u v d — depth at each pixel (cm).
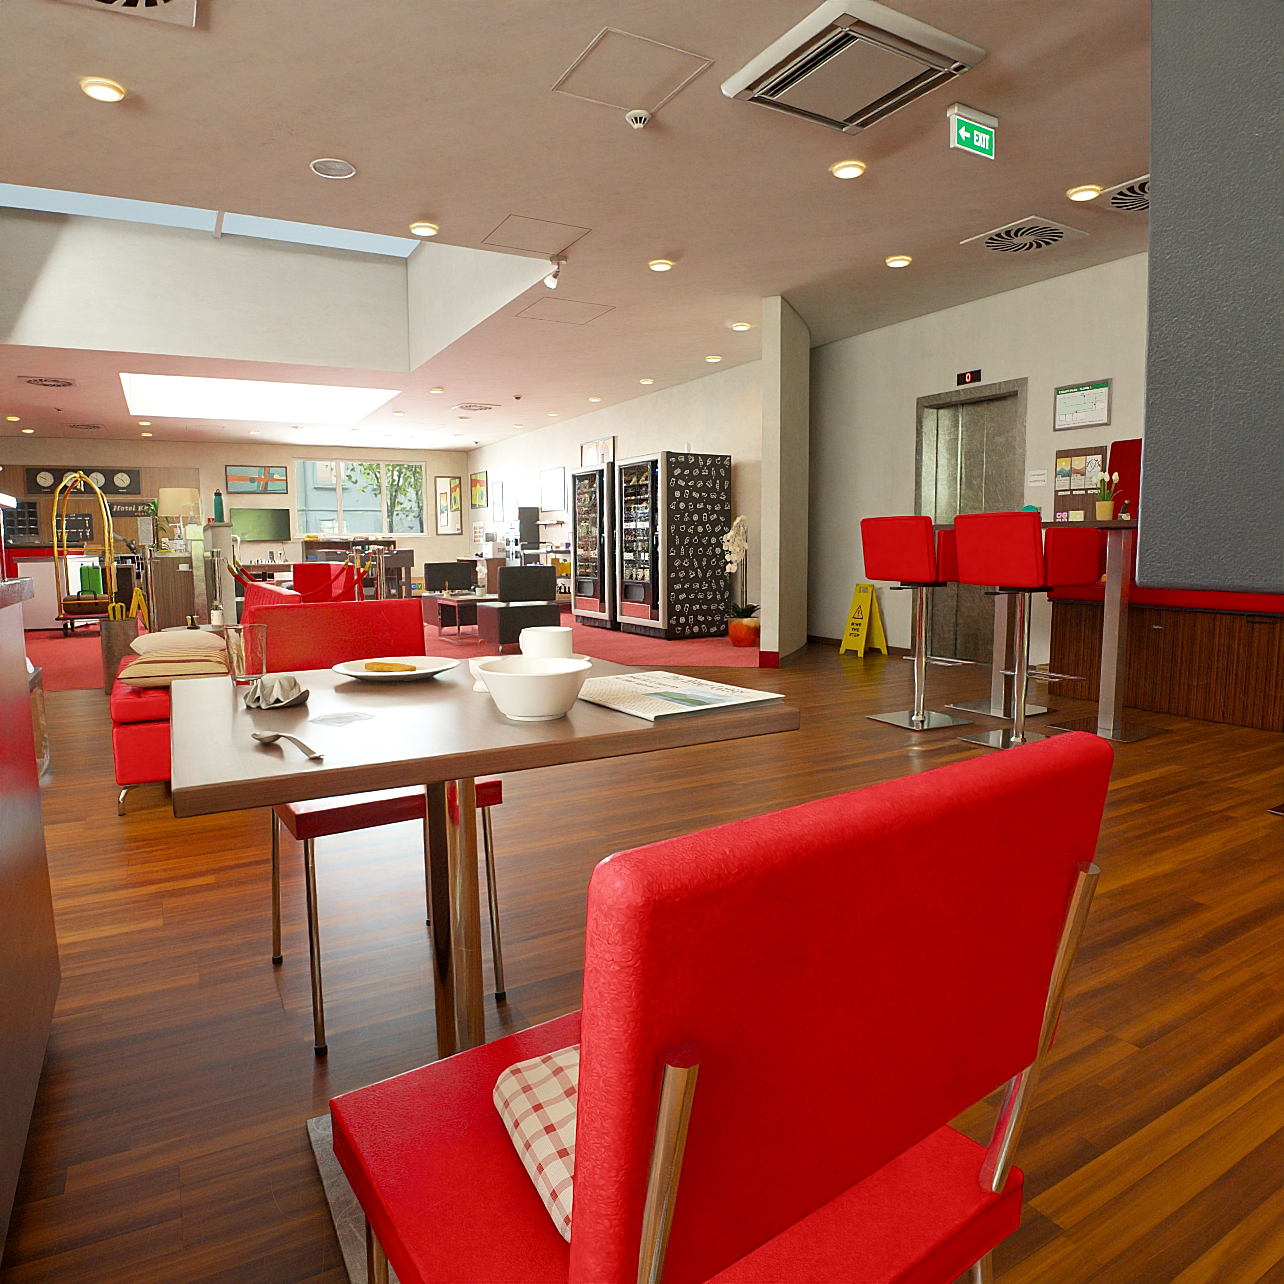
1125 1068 148.6
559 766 365.5
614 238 496.7
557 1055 71.3
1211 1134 130.1
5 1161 104.6
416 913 218.7
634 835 277.7
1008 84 322.6
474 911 121.6
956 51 295.8
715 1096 36.8
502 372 884.0
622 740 94.0
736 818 294.0
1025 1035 54.5
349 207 442.3
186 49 291.7
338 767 79.5
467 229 478.5
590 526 1005.5
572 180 414.8
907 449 692.8
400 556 1372.6
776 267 551.4
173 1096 142.9
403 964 191.5
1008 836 47.1
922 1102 48.2
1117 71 310.3
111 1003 172.8
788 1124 40.6
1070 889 53.3
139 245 745.3
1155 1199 117.2
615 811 303.0
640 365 857.1
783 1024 38.6
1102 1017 165.5
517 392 1001.7
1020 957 51.4
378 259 849.8
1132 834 270.8
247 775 76.7
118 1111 138.4
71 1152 128.0
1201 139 25.7
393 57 303.1
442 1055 123.1
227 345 790.3
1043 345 578.0
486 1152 65.0
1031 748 50.2
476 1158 64.3
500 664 107.3
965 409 663.1
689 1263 38.5
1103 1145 129.0
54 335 720.7
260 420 1181.5
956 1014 48.2
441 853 118.7
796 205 447.8
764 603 646.1
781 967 37.5
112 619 545.7
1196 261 26.2
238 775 76.7
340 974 186.7
